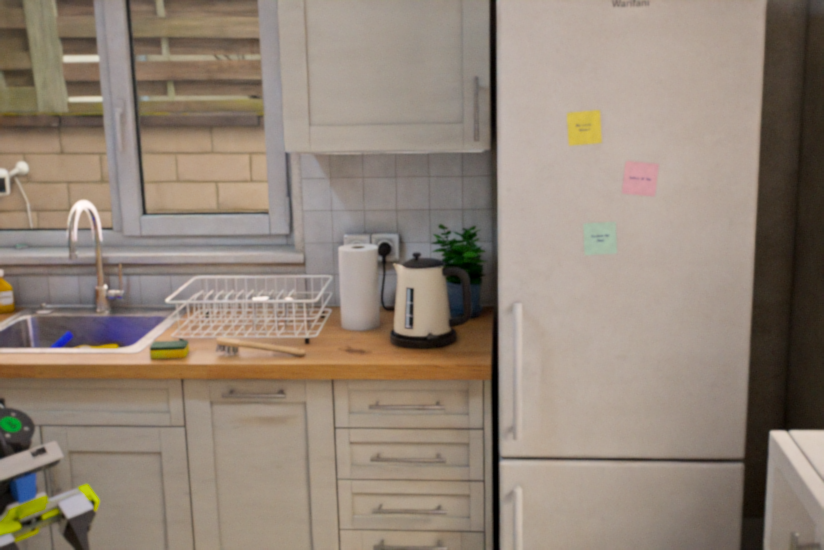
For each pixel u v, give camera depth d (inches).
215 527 111.98
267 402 108.70
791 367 124.03
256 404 108.85
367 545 110.89
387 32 109.11
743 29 92.63
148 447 110.66
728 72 93.53
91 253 130.94
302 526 111.41
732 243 96.79
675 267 97.73
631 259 97.93
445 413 107.25
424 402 107.19
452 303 121.76
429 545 110.26
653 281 98.20
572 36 94.04
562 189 97.09
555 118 95.74
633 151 95.77
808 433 72.91
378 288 118.50
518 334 98.00
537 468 103.24
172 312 127.52
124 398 110.01
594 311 99.32
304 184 125.99
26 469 51.73
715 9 92.47
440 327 110.23
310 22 109.58
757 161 95.06
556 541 104.74
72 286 131.41
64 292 131.68
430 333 109.65
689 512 102.84
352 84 110.59
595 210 97.24
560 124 95.82
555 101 95.41
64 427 111.00
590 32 93.83
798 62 118.32
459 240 122.73
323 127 111.54
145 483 111.93
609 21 93.48
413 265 109.30
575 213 97.46
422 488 108.93
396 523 110.04
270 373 105.97
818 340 113.31
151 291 130.64
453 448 108.00
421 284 109.13
